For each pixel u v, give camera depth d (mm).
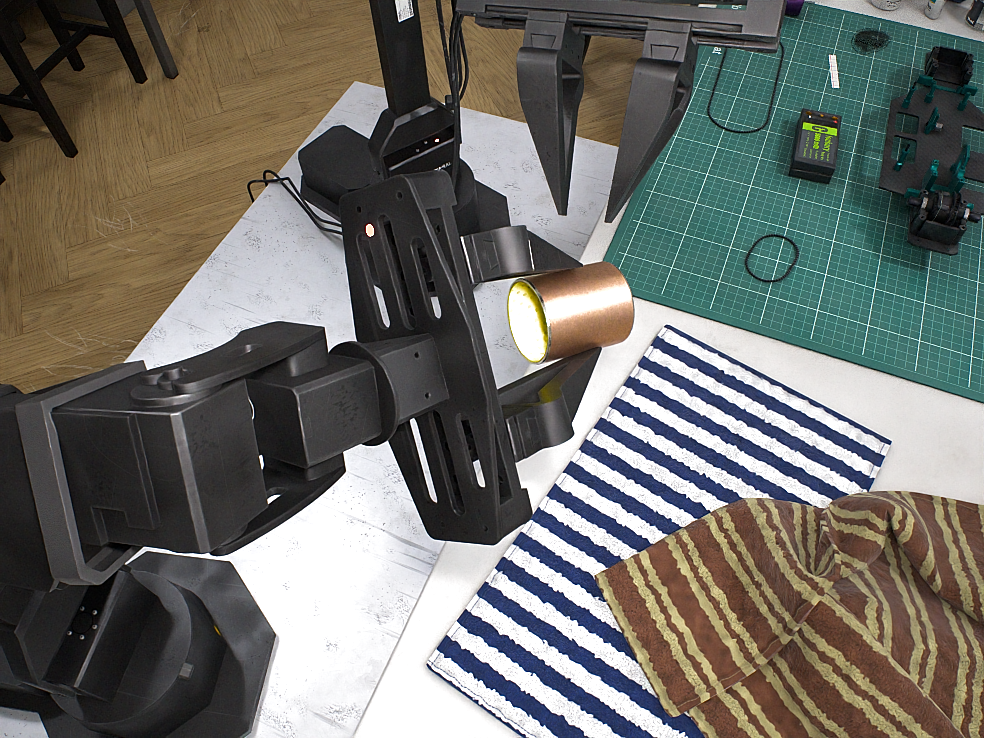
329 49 2271
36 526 240
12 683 625
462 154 1043
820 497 653
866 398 709
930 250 761
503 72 2183
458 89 749
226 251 959
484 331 879
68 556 226
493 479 302
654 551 616
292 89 2171
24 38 2366
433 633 604
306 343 259
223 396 229
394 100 780
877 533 586
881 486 661
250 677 669
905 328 748
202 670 637
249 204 1920
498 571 626
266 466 290
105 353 1680
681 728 556
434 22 2331
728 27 333
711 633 585
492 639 596
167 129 2094
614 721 561
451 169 883
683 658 576
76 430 221
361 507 765
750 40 350
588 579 620
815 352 739
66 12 2439
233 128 2085
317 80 2190
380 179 871
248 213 994
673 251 811
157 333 891
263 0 2433
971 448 678
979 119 866
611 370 735
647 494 659
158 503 223
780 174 871
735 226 828
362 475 784
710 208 844
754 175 871
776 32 324
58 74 2258
